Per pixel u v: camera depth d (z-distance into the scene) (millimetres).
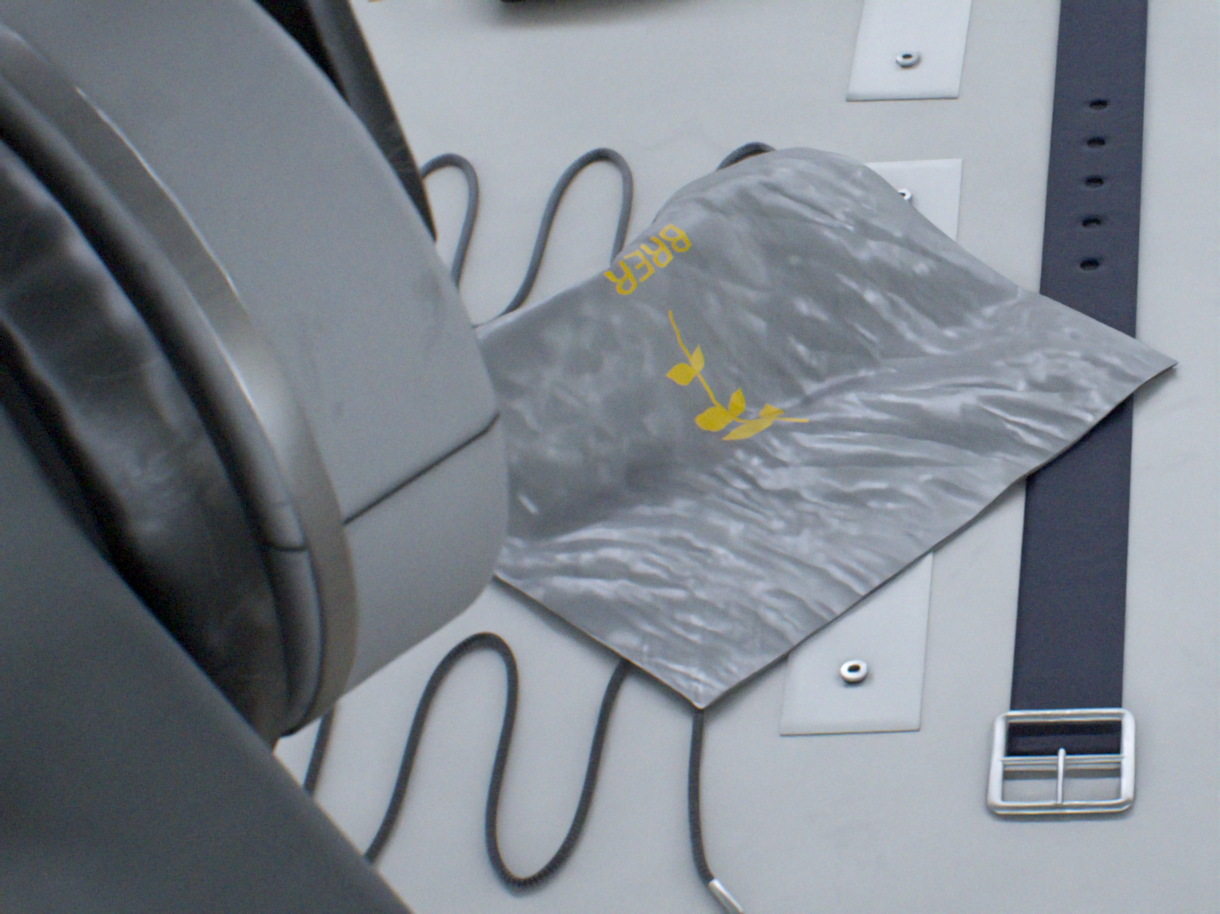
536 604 1364
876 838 1253
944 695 1310
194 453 452
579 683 1327
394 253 473
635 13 1698
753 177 1483
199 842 430
